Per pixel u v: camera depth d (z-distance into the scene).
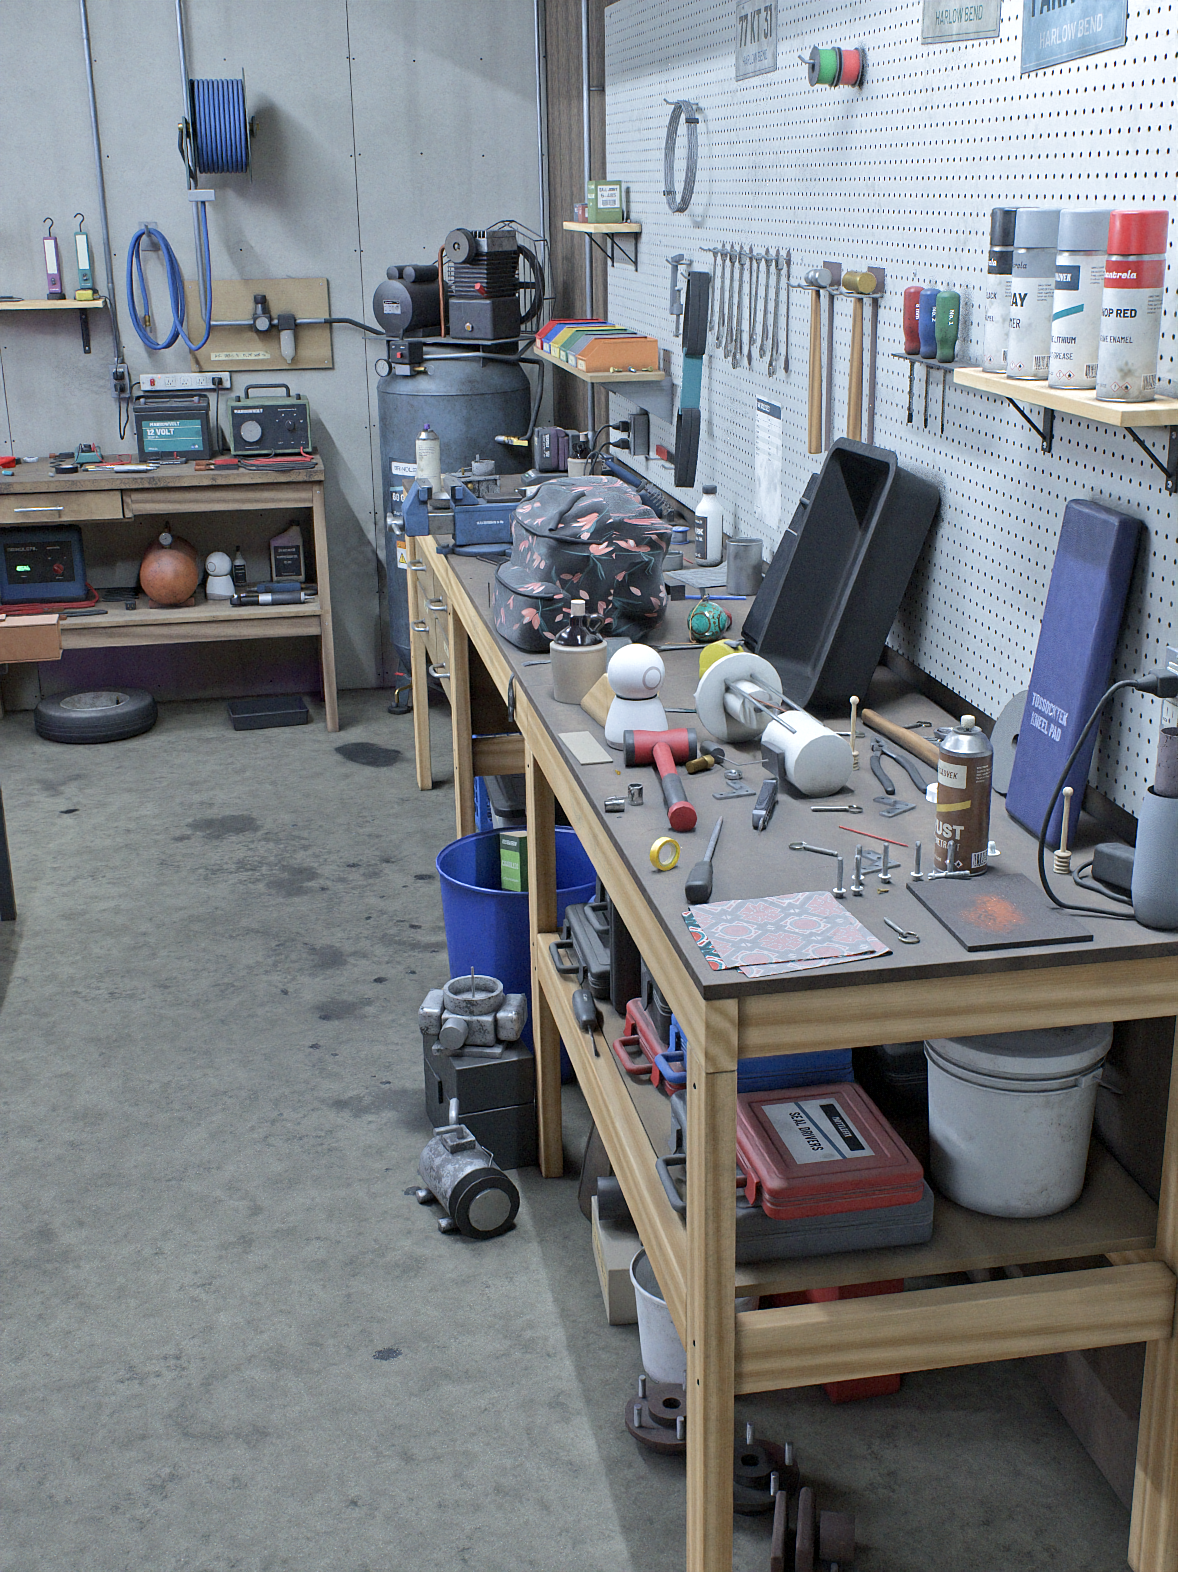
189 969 4.355
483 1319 2.997
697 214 4.230
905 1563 2.460
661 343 4.686
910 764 2.664
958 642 2.839
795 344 3.578
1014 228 2.358
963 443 2.761
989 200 2.604
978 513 2.724
